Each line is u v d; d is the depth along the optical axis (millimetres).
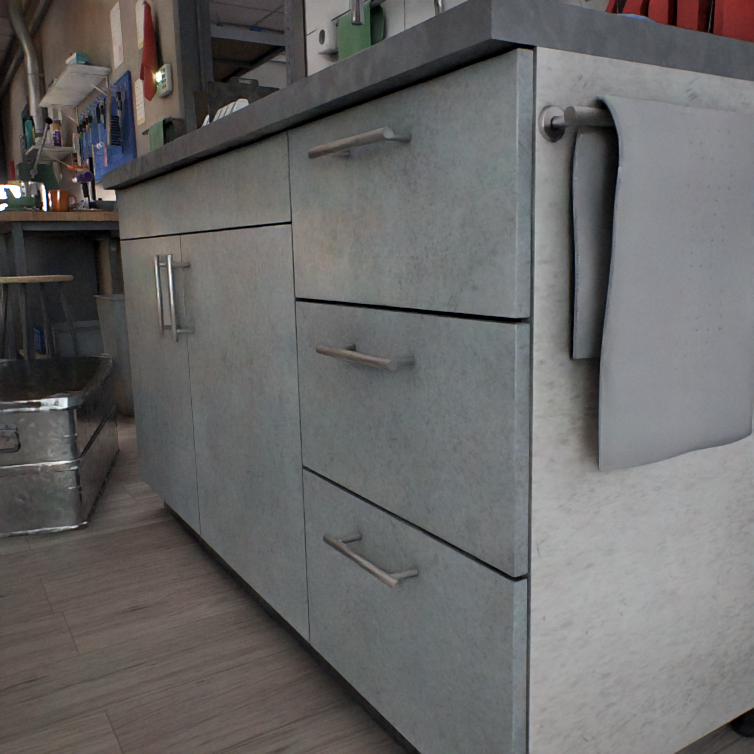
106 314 3217
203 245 1343
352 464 943
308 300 1044
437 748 842
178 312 1522
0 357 3093
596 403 717
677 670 849
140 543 1800
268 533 1223
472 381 713
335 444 977
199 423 1483
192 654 1295
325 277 950
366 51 754
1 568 1676
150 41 3233
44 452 1851
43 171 3634
